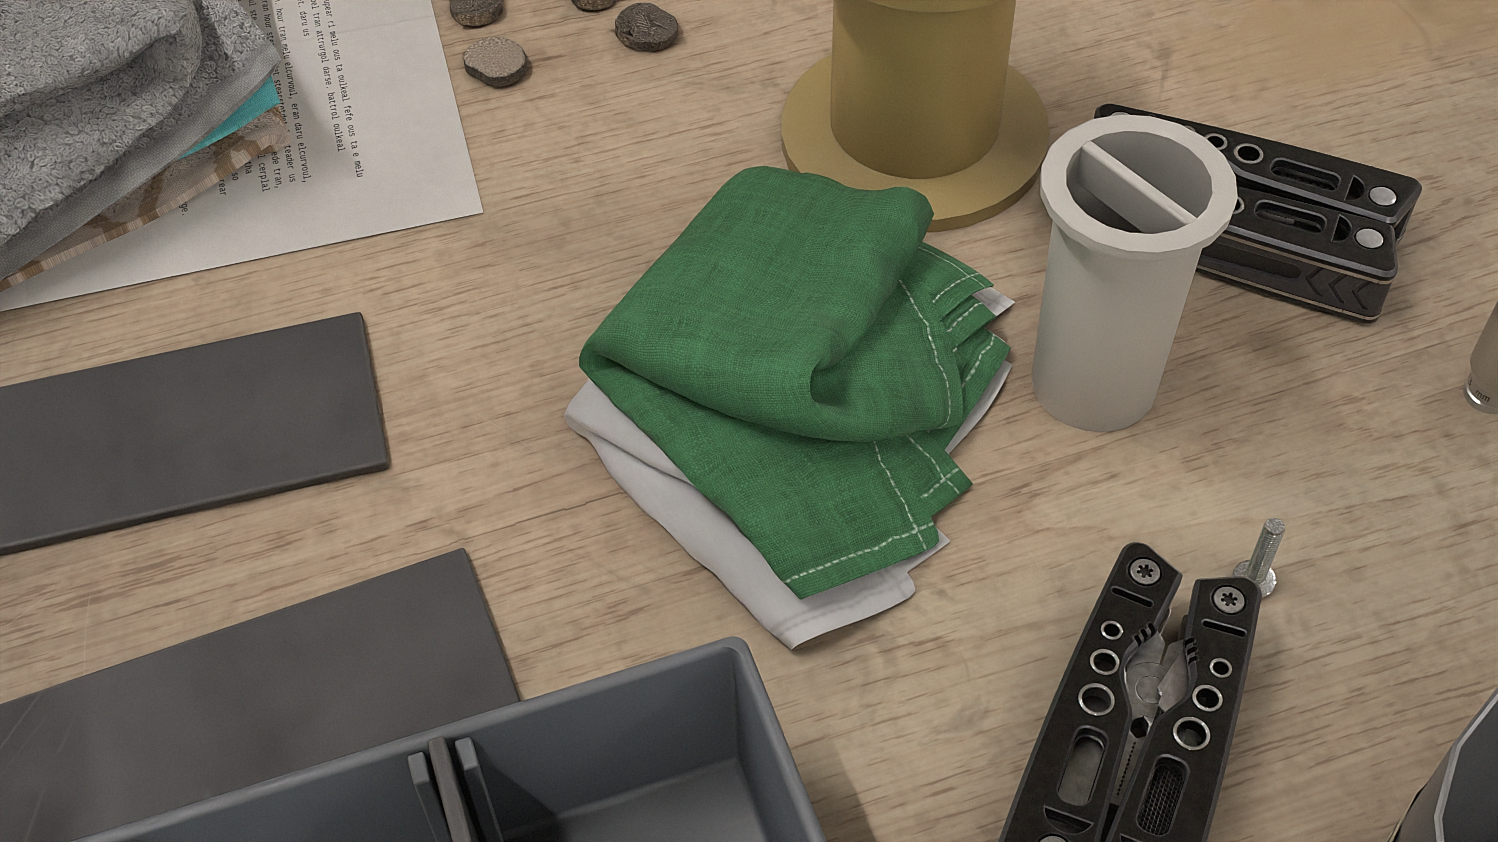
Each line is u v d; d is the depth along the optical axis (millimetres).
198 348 539
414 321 549
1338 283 531
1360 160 586
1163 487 505
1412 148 589
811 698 465
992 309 544
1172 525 497
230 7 559
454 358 540
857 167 577
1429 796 349
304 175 589
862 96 555
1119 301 469
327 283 560
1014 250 563
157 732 457
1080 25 631
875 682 467
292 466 510
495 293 556
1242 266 545
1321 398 524
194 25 534
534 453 516
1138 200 462
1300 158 552
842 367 499
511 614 482
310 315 551
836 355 490
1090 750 436
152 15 526
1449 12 631
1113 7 637
